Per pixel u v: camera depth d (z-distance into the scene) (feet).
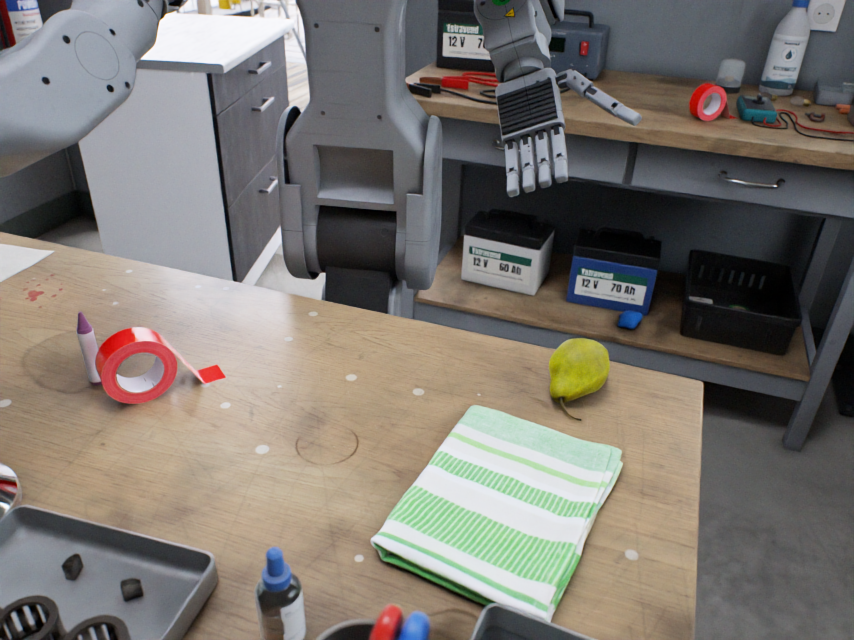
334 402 2.698
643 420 2.669
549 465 2.394
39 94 2.033
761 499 6.018
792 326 6.216
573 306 7.061
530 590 1.909
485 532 2.131
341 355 2.966
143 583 1.971
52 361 2.860
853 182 5.283
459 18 6.624
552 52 6.610
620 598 1.994
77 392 2.696
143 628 1.853
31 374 2.782
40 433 2.494
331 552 2.096
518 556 2.045
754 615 5.044
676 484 2.386
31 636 1.823
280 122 3.171
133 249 7.946
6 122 1.983
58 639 1.751
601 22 6.933
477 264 7.279
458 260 7.839
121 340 2.536
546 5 3.054
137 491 2.276
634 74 6.964
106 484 2.297
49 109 2.049
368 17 2.762
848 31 6.309
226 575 2.014
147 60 6.814
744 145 5.236
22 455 2.397
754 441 6.655
